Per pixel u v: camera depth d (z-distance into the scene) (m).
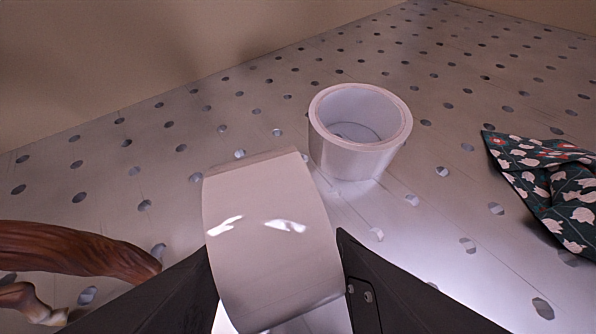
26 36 0.184
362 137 0.223
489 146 0.206
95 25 0.205
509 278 0.140
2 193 0.194
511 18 0.402
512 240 0.154
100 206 0.183
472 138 0.217
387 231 0.161
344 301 0.135
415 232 0.160
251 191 0.082
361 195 0.181
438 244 0.154
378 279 0.061
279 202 0.079
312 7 0.340
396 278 0.060
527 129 0.222
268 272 0.073
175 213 0.176
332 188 0.191
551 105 0.245
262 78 0.300
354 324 0.078
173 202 0.183
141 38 0.233
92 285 0.145
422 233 0.160
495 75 0.286
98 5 0.198
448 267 0.145
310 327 0.127
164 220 0.173
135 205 0.182
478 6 0.439
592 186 0.150
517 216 0.165
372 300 0.064
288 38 0.351
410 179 0.189
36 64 0.198
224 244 0.072
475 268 0.144
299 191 0.082
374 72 0.301
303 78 0.297
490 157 0.201
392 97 0.188
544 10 0.373
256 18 0.297
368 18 0.425
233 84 0.293
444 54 0.326
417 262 0.147
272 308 0.076
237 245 0.073
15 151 0.227
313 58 0.331
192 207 0.179
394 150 0.160
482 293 0.135
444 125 0.230
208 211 0.078
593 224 0.140
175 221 0.172
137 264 0.110
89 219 0.175
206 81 0.300
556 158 0.171
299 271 0.075
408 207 0.173
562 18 0.362
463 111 0.243
